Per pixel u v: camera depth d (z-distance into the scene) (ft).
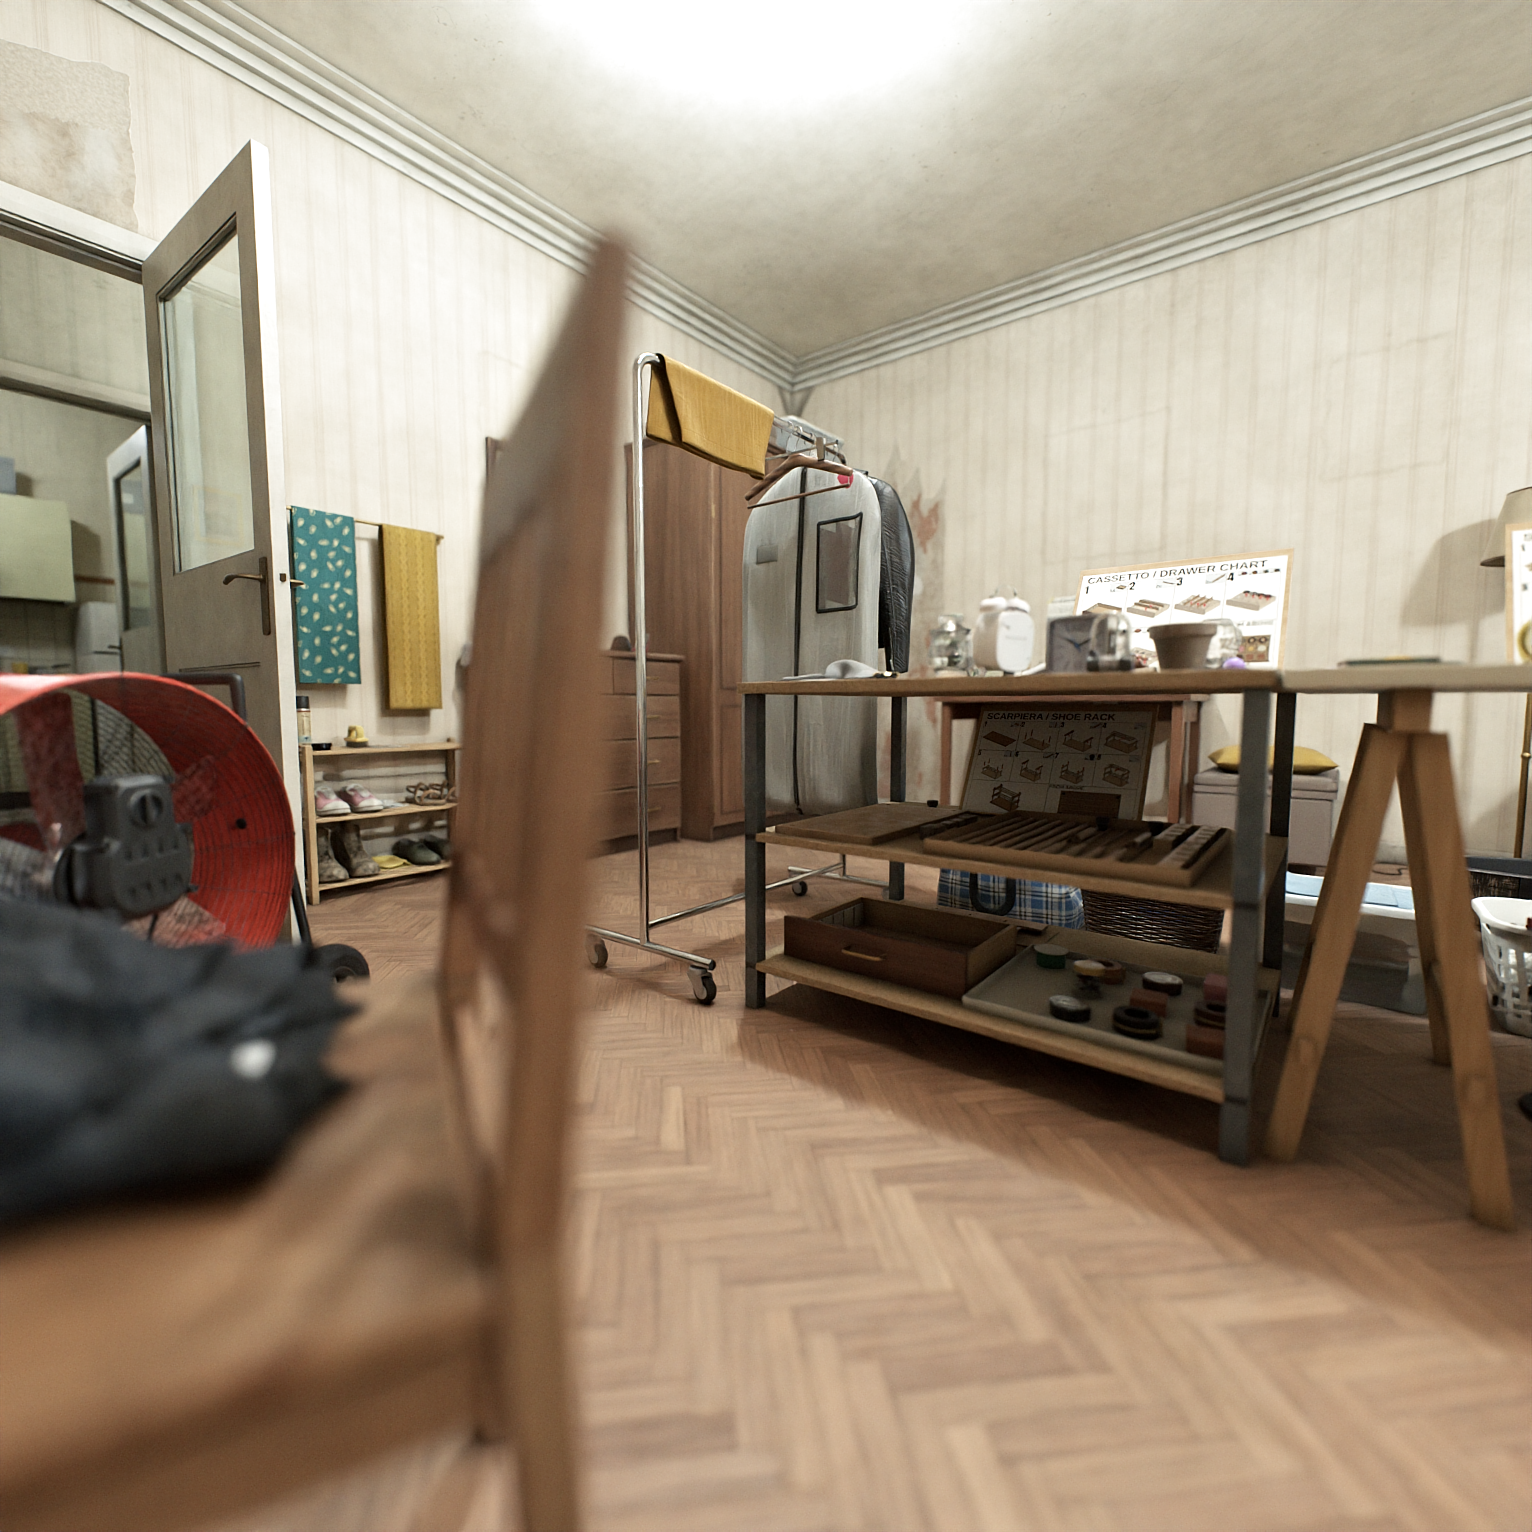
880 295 13.600
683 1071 4.635
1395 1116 4.119
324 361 9.268
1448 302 10.103
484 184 10.495
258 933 4.801
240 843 4.597
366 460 9.717
